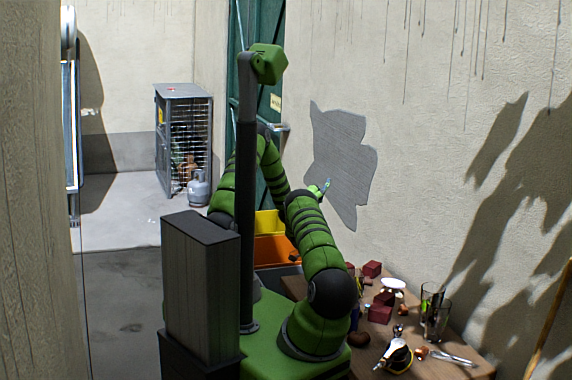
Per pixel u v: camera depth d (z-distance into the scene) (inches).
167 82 245.76
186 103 251.69
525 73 64.07
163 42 239.34
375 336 78.94
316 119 124.97
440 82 81.04
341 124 113.44
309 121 128.97
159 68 242.55
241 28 183.61
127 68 237.87
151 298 150.34
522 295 67.56
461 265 79.69
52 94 54.63
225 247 52.51
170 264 56.84
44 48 42.80
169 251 56.45
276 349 58.87
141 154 252.38
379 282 94.36
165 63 242.69
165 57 241.82
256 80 53.92
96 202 215.30
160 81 244.58
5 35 20.00
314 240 59.61
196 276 53.35
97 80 235.16
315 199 68.26
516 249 68.35
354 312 78.22
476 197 75.50
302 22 128.19
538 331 64.81
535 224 64.81
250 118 54.42
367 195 105.42
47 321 31.54
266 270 116.99
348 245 114.70
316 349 56.47
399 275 96.51
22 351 19.54
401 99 91.70
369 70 100.89
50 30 50.91
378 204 101.88
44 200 38.38
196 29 239.13
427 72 83.92
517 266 68.30
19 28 24.75
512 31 65.22
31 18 30.82
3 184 19.11
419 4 83.75
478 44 71.83
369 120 102.57
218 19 201.75
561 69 58.33
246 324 61.60
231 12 190.20
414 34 86.08
